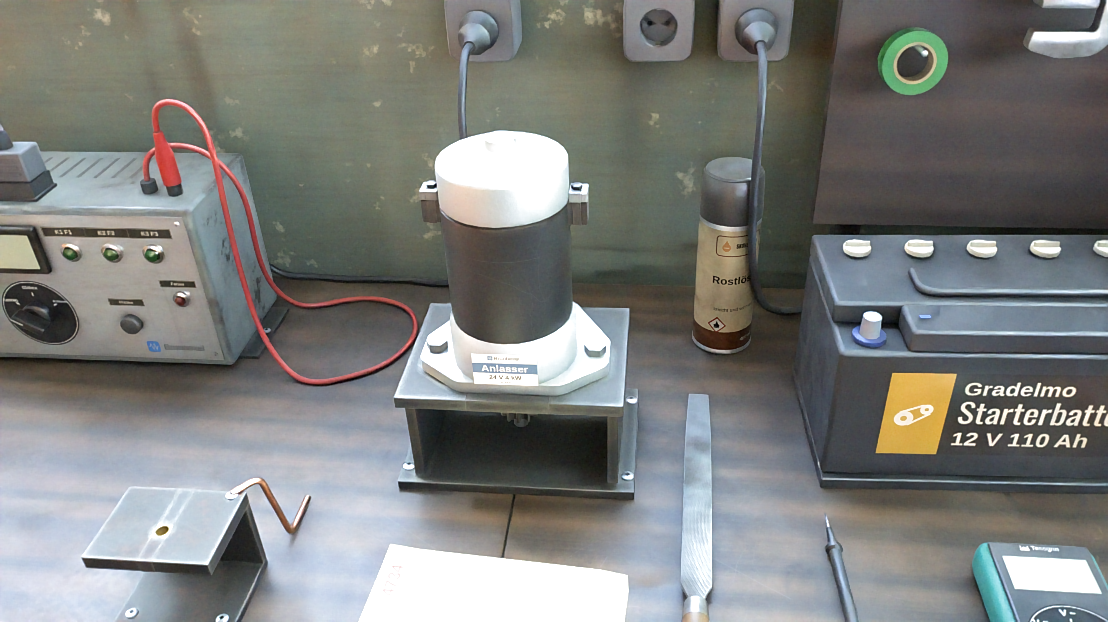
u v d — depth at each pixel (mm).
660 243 1155
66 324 1000
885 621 709
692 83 1036
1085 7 834
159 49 1080
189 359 1013
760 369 981
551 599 737
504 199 679
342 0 1025
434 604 737
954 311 758
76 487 866
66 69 1106
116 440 921
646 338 1036
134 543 691
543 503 827
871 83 942
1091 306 761
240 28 1055
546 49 1032
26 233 928
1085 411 769
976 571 726
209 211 946
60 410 964
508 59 986
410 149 1118
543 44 1029
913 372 759
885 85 942
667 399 944
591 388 789
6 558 795
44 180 944
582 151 1097
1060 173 975
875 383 768
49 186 952
